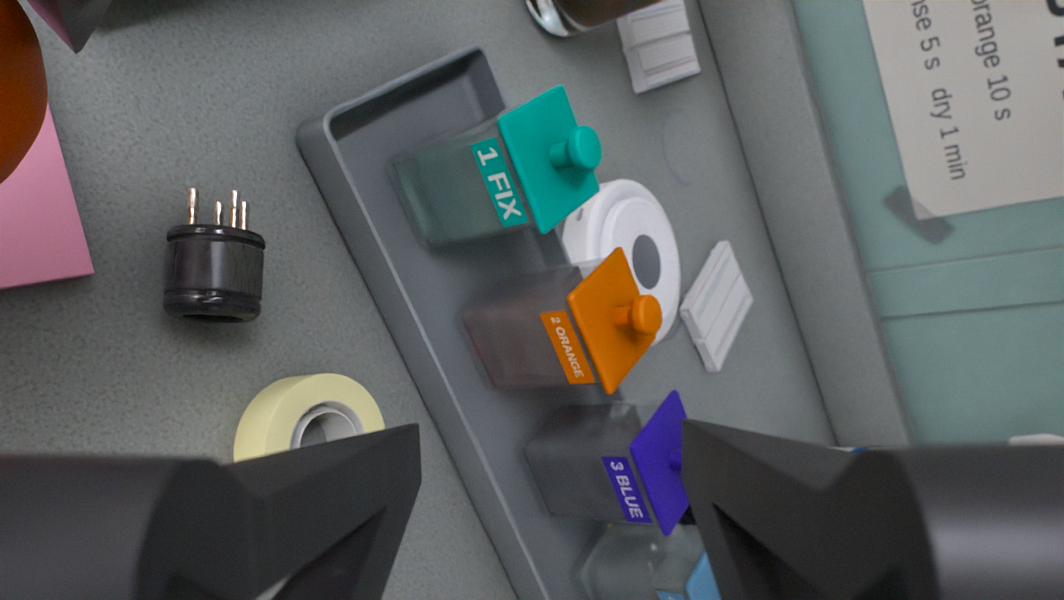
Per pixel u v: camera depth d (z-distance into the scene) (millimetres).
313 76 358
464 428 377
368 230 347
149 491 68
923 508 64
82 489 69
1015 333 655
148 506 67
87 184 283
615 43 546
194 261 282
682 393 567
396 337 371
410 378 382
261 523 85
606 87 533
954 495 65
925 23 585
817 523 84
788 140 653
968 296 660
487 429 411
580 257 468
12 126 159
